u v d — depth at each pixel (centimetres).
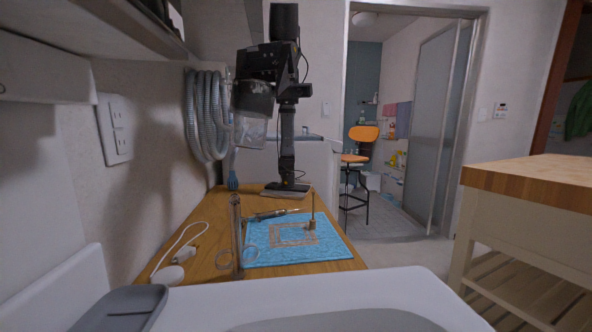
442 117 189.0
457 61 188.9
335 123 167.7
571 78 276.7
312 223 58.8
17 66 18.9
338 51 156.9
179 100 65.5
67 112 29.1
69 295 26.1
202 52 76.5
